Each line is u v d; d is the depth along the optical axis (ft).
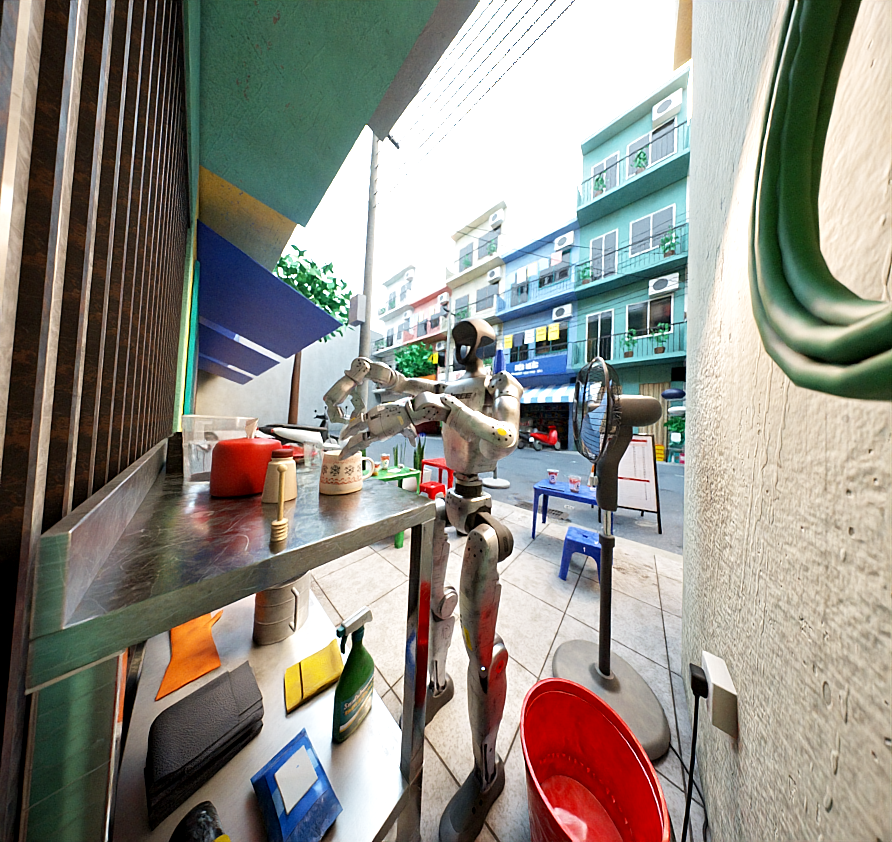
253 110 5.495
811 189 0.590
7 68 0.645
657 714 2.396
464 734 2.260
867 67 0.644
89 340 1.333
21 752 1.021
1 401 0.784
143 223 2.139
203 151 6.403
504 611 3.778
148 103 1.948
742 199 1.437
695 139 2.806
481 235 43.894
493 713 1.813
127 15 1.411
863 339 0.319
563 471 16.256
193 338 7.583
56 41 0.866
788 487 0.939
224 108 5.482
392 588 4.188
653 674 2.896
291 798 1.364
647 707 2.443
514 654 3.074
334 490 1.702
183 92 3.519
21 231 0.816
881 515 0.580
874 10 0.628
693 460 2.542
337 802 1.416
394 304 60.872
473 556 1.808
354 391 1.901
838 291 0.458
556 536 6.469
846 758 0.660
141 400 2.596
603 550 2.721
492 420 1.513
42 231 0.852
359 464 1.854
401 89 5.622
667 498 10.684
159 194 2.668
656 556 5.652
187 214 5.688
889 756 0.550
